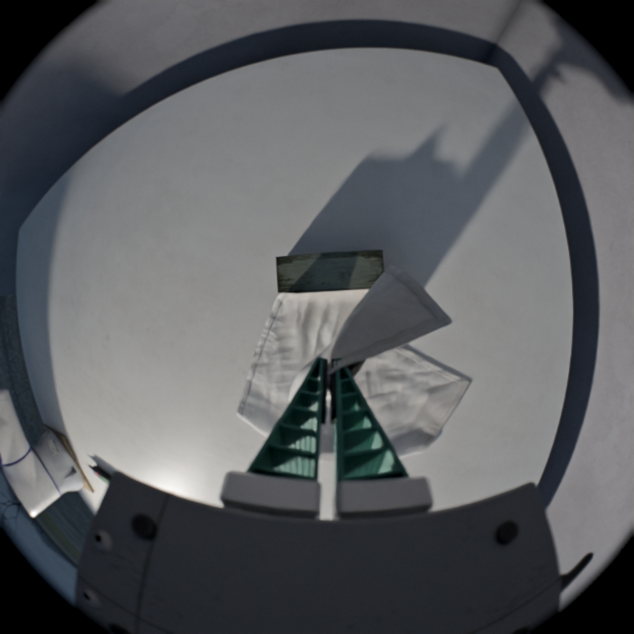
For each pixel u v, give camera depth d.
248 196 0.271
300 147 0.260
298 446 0.086
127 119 0.422
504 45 0.204
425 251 0.260
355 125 0.250
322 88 0.247
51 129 0.237
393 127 0.246
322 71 0.243
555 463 0.356
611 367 0.229
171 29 0.185
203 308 0.290
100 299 0.308
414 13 0.215
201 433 0.311
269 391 0.291
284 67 0.245
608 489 0.129
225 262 0.282
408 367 0.274
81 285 0.311
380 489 0.058
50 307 0.330
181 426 0.313
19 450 0.193
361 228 0.264
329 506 0.306
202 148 0.269
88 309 0.313
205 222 0.279
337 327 0.276
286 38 0.320
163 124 0.269
